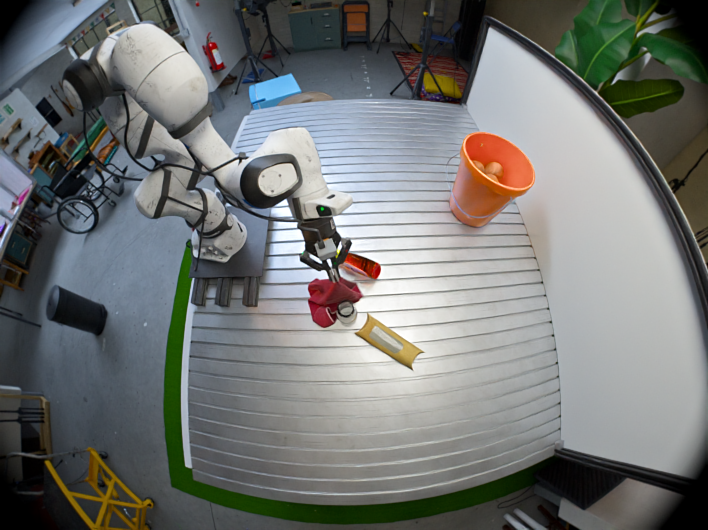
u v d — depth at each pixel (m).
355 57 3.027
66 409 1.007
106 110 0.253
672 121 0.396
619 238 0.379
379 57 3.020
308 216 0.456
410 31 3.149
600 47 0.312
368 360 0.667
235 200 0.404
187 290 1.538
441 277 0.774
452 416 0.583
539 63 0.512
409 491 0.489
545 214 0.702
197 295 0.717
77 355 1.269
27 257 1.831
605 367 0.391
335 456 0.550
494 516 0.807
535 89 0.590
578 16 0.330
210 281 0.780
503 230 0.828
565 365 0.568
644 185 0.269
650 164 0.226
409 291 0.747
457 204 0.785
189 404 0.603
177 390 1.243
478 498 0.899
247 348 0.686
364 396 0.624
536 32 1.605
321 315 0.685
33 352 1.186
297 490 0.508
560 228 0.629
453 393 0.612
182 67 0.215
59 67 1.664
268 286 0.767
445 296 0.735
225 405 0.610
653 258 0.264
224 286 0.728
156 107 0.227
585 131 0.431
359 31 3.213
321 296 0.710
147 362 1.313
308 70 2.848
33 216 1.771
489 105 0.932
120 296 1.526
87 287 1.566
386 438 0.569
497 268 0.766
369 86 2.553
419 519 0.881
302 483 0.511
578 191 0.522
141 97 0.208
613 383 0.344
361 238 0.838
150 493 0.849
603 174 0.405
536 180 0.726
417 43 3.376
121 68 0.164
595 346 0.449
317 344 0.690
